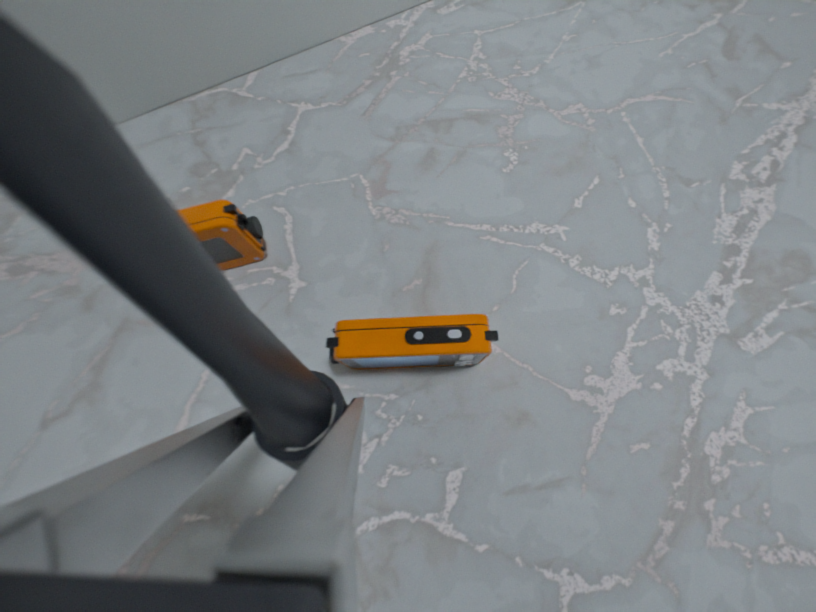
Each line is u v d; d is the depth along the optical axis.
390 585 0.196
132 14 0.287
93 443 0.237
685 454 0.210
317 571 0.051
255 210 0.300
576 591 0.189
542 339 0.241
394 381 0.238
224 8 0.311
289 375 0.107
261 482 0.220
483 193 0.289
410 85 0.342
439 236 0.277
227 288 0.080
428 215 0.285
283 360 0.104
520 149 0.304
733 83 0.314
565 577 0.192
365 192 0.298
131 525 0.086
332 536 0.057
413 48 0.362
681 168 0.285
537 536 0.200
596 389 0.227
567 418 0.222
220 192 0.310
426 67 0.350
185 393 0.245
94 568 0.076
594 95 0.320
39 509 0.066
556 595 0.189
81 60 0.297
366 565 0.200
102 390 0.250
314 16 0.350
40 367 0.260
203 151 0.330
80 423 0.243
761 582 0.185
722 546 0.192
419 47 0.362
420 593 0.194
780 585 0.184
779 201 0.267
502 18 0.370
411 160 0.308
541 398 0.227
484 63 0.346
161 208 0.057
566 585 0.191
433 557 0.200
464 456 0.218
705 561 0.190
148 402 0.245
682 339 0.234
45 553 0.066
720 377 0.224
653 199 0.276
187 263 0.061
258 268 0.278
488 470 0.214
